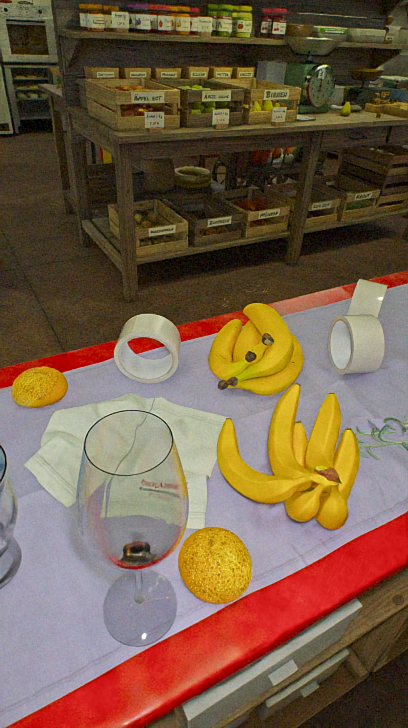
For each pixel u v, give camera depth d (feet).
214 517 1.660
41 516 1.630
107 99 6.276
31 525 1.600
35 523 1.607
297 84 8.171
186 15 7.334
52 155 15.295
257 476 1.599
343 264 9.374
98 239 8.392
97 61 7.677
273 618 1.391
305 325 2.751
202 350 2.494
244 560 1.426
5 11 15.225
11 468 1.794
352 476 1.691
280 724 3.027
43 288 7.972
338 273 9.020
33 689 1.215
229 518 1.660
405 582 2.555
